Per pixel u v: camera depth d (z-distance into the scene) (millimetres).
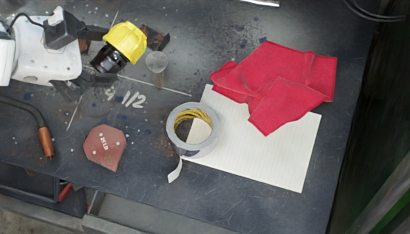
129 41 1045
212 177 1272
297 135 1306
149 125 1316
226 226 1233
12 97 1341
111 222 1286
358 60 1375
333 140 1303
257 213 1243
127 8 1427
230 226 1233
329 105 1333
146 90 1348
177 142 1250
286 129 1311
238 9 1426
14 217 2111
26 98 1340
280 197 1255
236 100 1336
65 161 1286
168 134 1257
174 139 1253
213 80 1349
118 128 1314
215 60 1375
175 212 1244
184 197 1256
